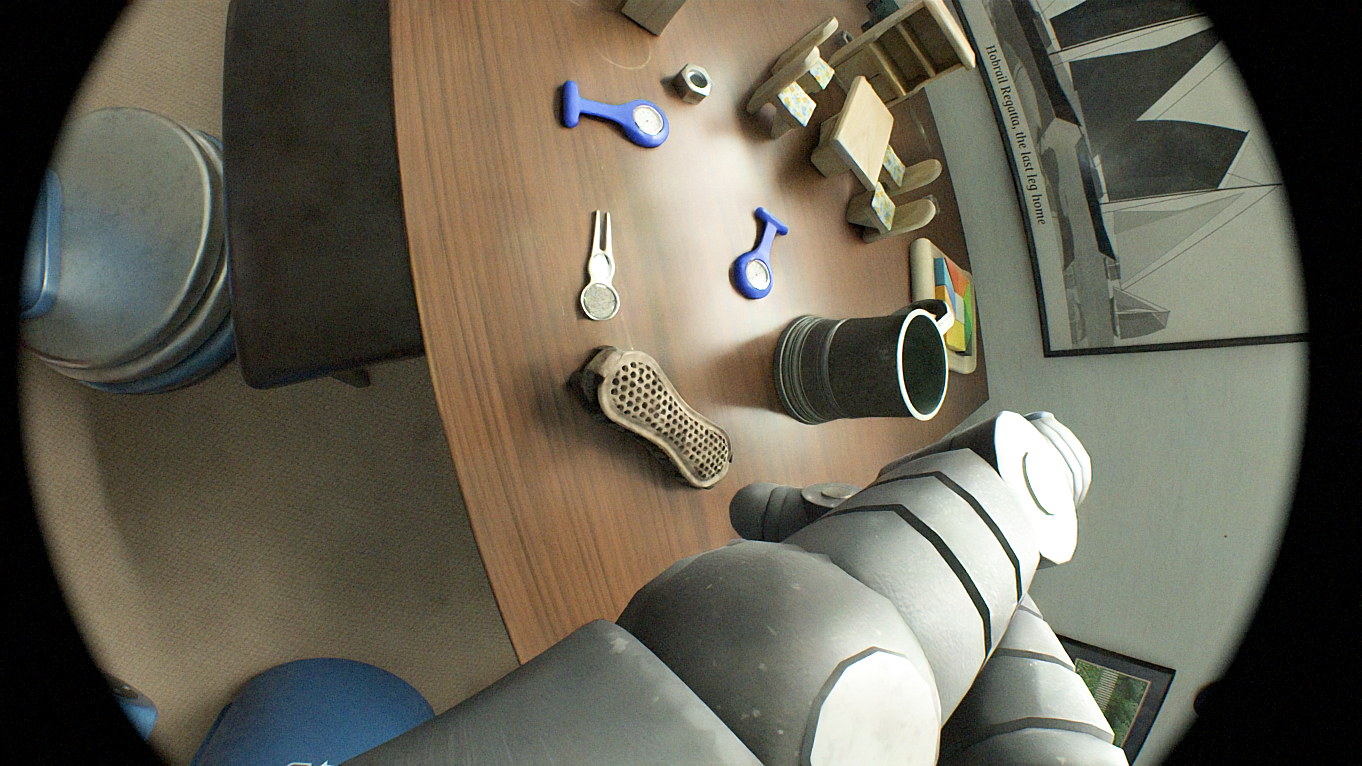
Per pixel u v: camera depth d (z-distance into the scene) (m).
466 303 0.238
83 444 0.525
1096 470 0.600
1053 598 0.678
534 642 0.243
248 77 0.281
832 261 0.416
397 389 0.928
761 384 0.354
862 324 0.314
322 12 0.305
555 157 0.270
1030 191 0.618
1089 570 0.613
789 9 0.424
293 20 0.292
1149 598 0.504
